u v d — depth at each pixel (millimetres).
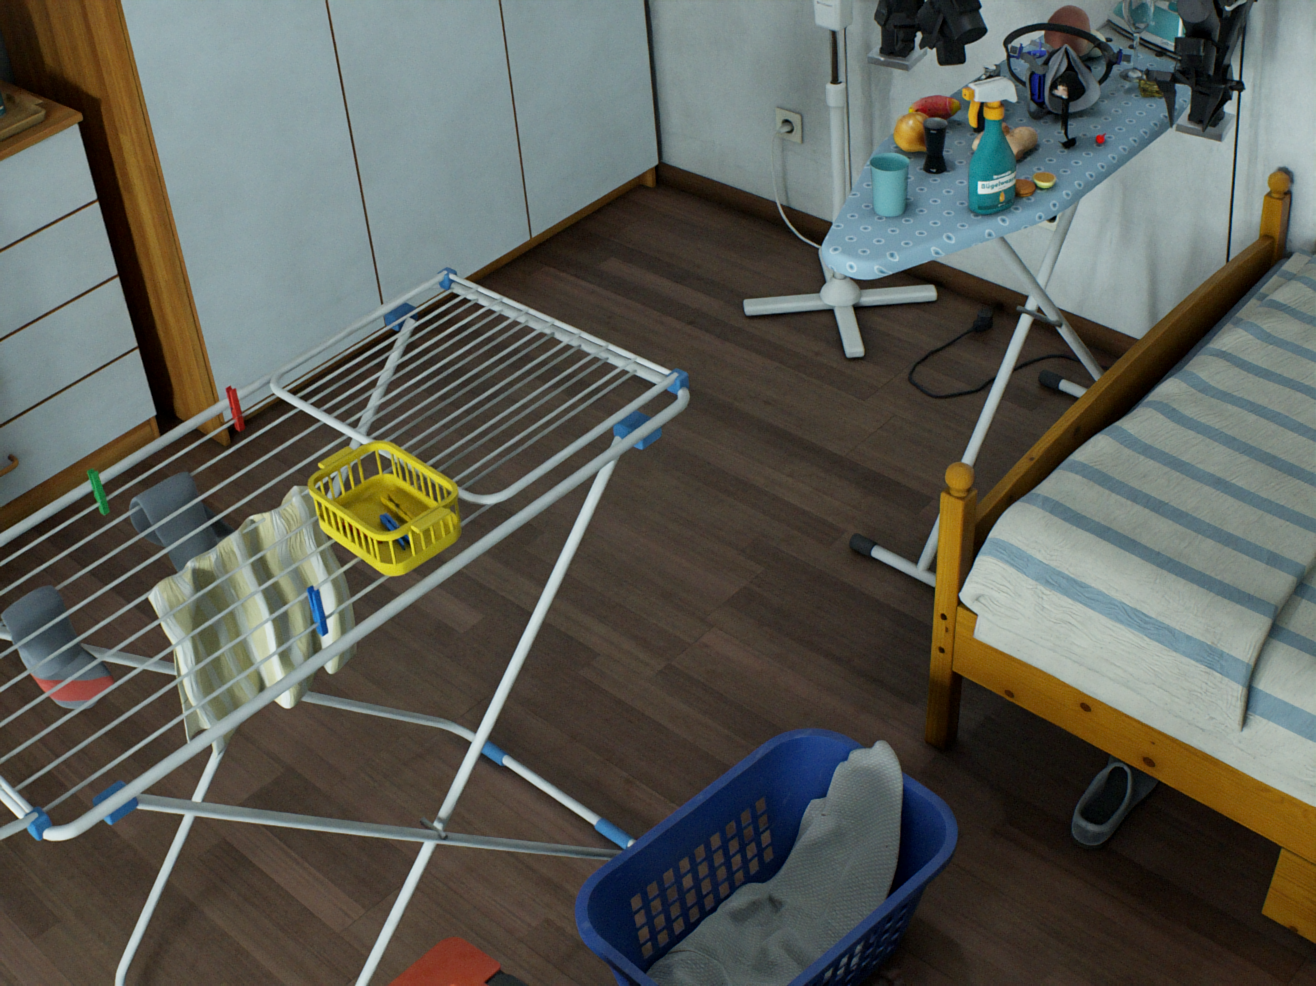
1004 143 2605
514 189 4308
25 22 3717
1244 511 2517
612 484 3694
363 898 2903
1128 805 2726
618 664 3260
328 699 2896
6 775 3263
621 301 4261
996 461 3555
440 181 4128
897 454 3625
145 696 3386
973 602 2607
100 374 3864
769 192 4423
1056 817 2787
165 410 4181
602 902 2555
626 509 3621
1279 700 2271
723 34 4256
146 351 4098
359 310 4114
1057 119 2891
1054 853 2727
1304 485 2539
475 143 4156
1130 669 2397
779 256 4322
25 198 3555
